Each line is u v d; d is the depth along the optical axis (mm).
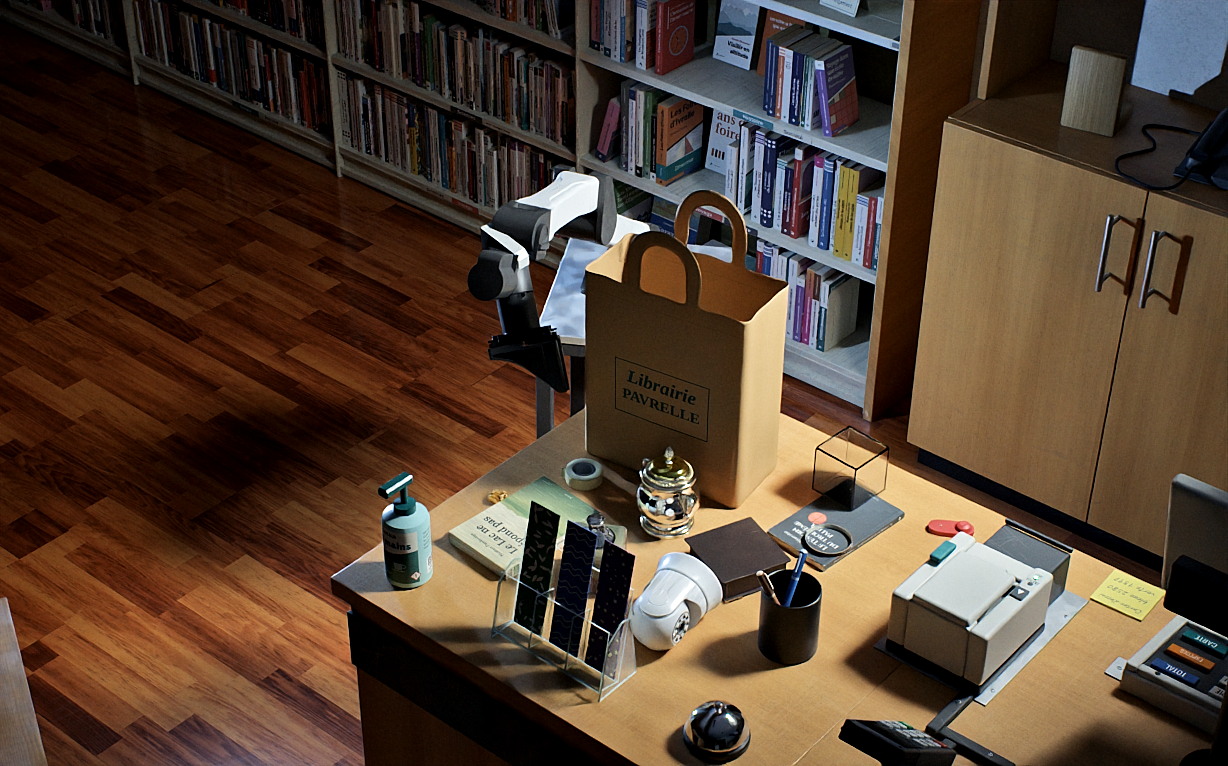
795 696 2543
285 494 4376
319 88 5526
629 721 2504
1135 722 2510
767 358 2781
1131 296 3835
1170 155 3822
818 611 2564
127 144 5746
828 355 4671
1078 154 3825
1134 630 2654
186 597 4086
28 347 4858
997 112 3972
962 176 3973
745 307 2830
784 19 4540
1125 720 2512
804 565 2761
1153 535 4060
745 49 4637
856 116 4418
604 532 2688
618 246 2858
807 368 4727
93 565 4170
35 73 6129
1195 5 3908
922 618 2541
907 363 4650
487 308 5020
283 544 4231
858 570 2753
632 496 2889
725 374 2743
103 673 3897
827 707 2527
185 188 5531
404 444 4533
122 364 4799
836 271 4619
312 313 4996
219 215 5406
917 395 4316
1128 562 4199
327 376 4761
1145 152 3832
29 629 4003
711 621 2662
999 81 4032
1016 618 2538
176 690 3858
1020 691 2554
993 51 3959
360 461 4478
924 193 4379
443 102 5153
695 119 4765
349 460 4481
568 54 4768
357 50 5315
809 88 4345
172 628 4007
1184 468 3934
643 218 5050
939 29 4141
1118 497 4076
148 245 5270
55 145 5737
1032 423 4138
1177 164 3792
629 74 4664
